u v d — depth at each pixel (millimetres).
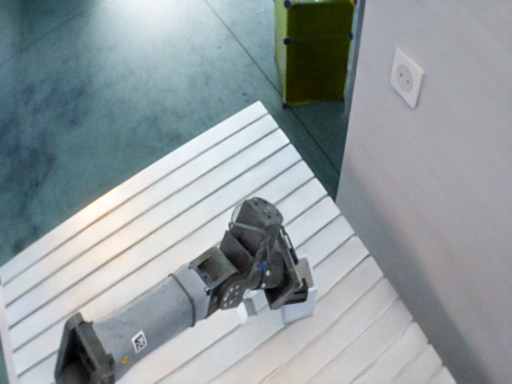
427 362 777
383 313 860
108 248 954
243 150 1118
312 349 815
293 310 807
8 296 873
